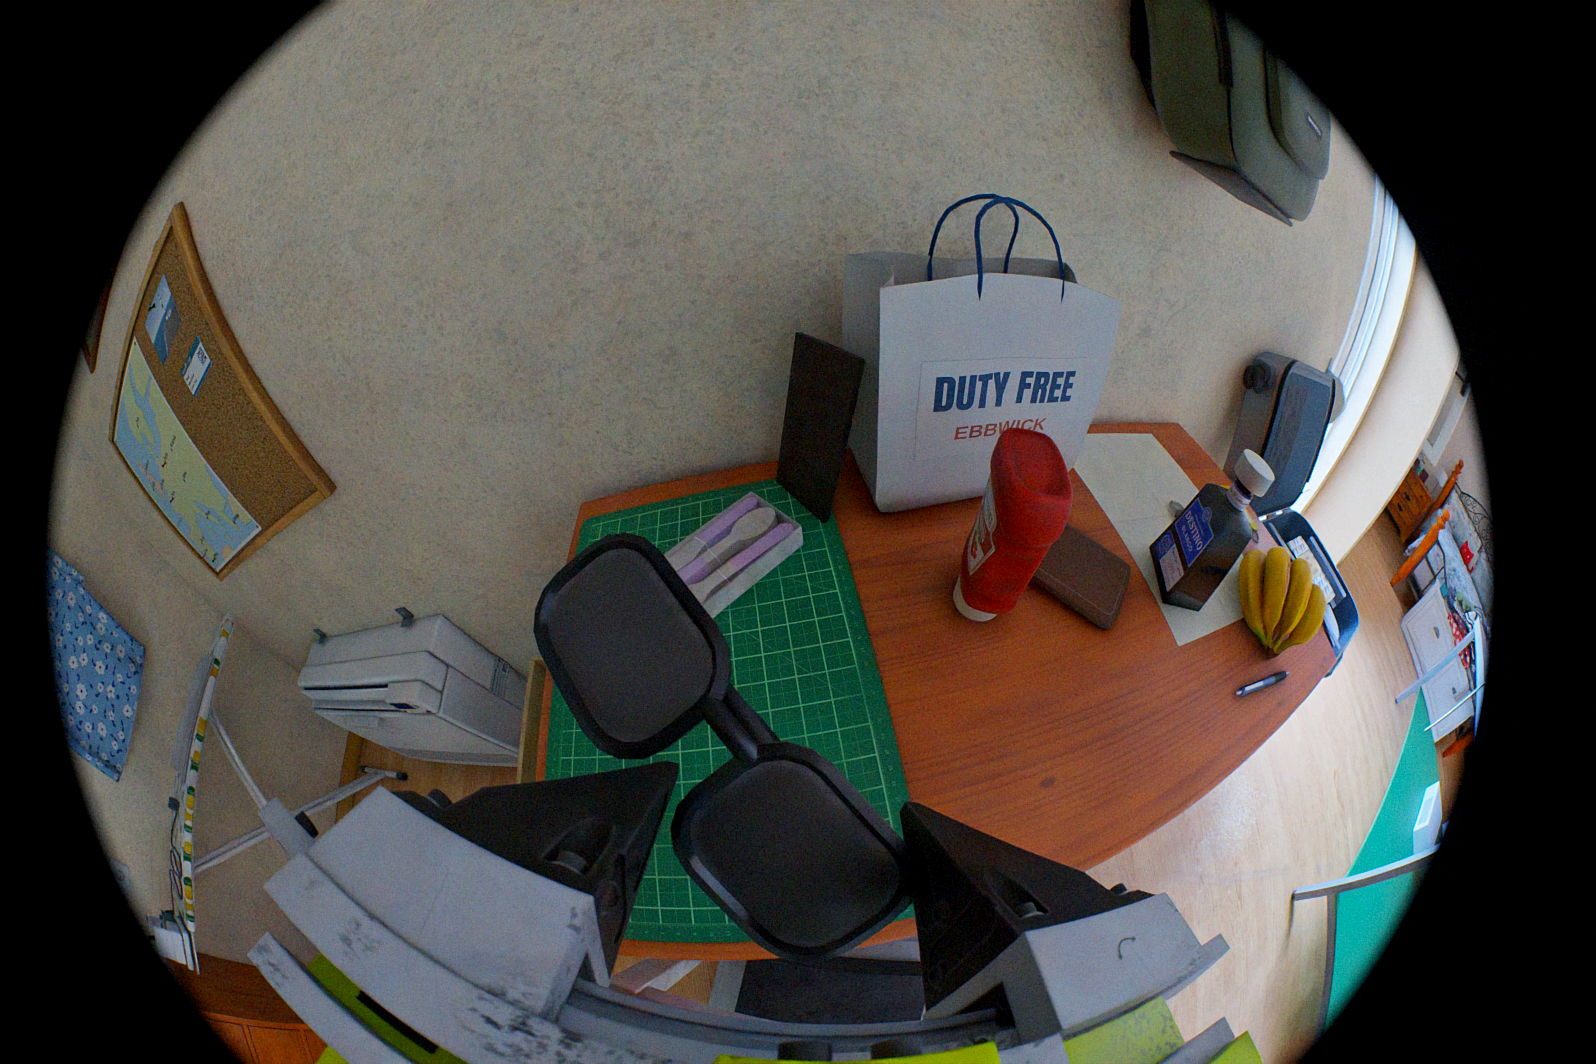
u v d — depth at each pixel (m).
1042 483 0.212
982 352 0.278
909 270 0.298
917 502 0.411
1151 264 0.285
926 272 0.300
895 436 0.338
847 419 0.345
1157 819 0.199
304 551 0.481
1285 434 0.356
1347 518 0.569
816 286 0.353
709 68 0.164
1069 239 0.289
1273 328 0.285
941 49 0.138
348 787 0.853
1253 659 0.239
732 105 0.198
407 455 0.413
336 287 0.209
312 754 0.839
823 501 0.413
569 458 0.480
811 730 0.307
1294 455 0.387
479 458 0.449
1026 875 0.061
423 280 0.255
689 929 0.222
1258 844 0.453
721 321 0.375
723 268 0.329
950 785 0.265
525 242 0.265
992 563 0.262
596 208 0.258
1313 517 0.812
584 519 0.495
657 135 0.213
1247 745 0.196
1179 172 0.162
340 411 0.325
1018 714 0.286
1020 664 0.311
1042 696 0.290
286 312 0.189
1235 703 0.225
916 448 0.350
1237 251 0.209
